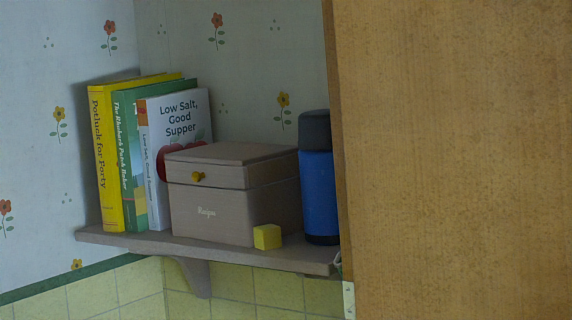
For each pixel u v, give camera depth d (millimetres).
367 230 1382
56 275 1970
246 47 1917
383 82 1329
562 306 1231
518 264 1256
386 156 1345
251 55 1913
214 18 1951
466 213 1288
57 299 1971
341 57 1361
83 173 2004
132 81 1917
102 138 1889
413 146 1318
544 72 1196
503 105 1233
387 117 1334
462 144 1275
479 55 1241
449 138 1285
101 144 1893
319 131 1676
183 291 2121
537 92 1205
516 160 1235
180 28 2007
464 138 1272
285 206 1778
